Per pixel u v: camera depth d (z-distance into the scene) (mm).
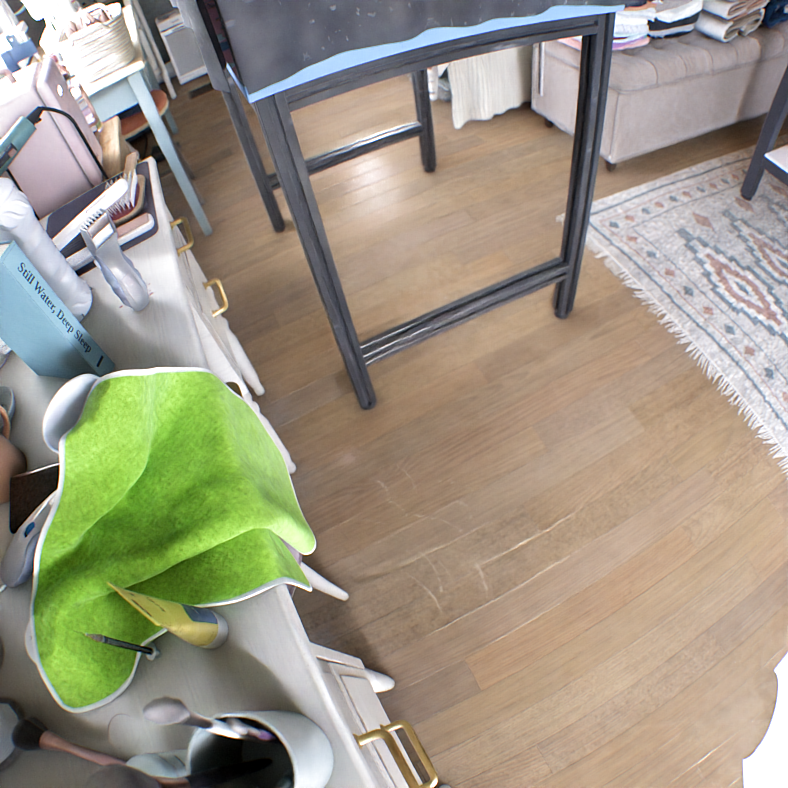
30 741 338
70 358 535
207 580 434
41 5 1410
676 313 1429
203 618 374
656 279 1504
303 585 486
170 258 673
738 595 1010
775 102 1317
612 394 1329
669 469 1200
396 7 586
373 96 2315
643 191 1726
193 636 354
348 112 2255
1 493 488
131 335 607
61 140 770
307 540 552
